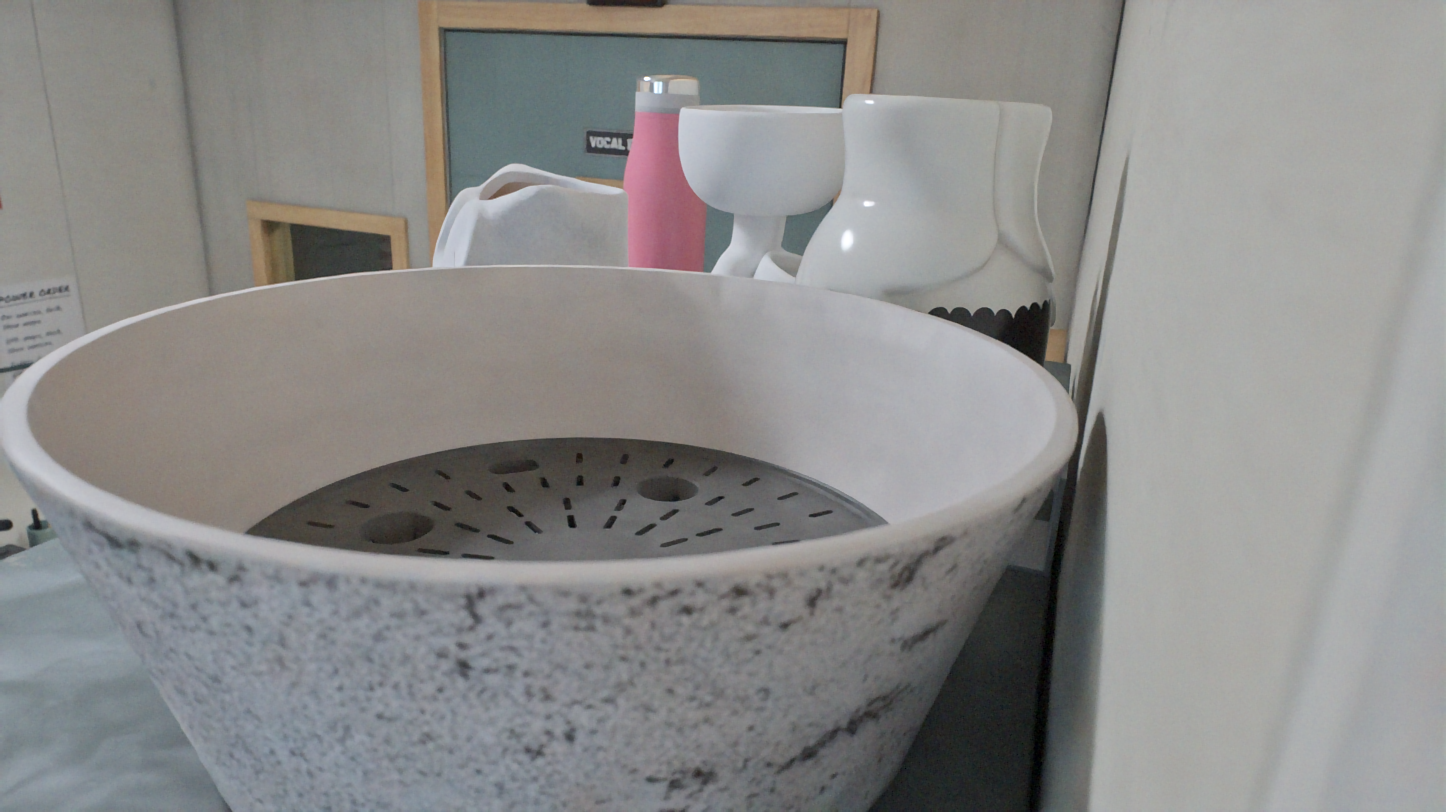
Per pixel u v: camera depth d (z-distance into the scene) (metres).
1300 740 0.058
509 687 0.183
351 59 2.302
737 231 0.644
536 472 0.436
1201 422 0.115
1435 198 0.052
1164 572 0.124
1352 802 0.051
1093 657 0.204
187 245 2.613
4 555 2.181
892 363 0.413
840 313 0.437
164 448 0.322
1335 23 0.080
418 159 2.310
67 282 2.307
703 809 0.221
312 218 2.468
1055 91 1.752
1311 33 0.089
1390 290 0.055
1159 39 0.355
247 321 0.375
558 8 2.055
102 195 2.362
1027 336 0.465
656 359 0.474
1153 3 0.464
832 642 0.202
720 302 0.467
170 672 0.216
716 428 0.468
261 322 0.381
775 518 0.401
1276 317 0.084
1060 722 0.272
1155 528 0.140
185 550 0.174
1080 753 0.197
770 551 0.182
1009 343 0.459
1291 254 0.082
